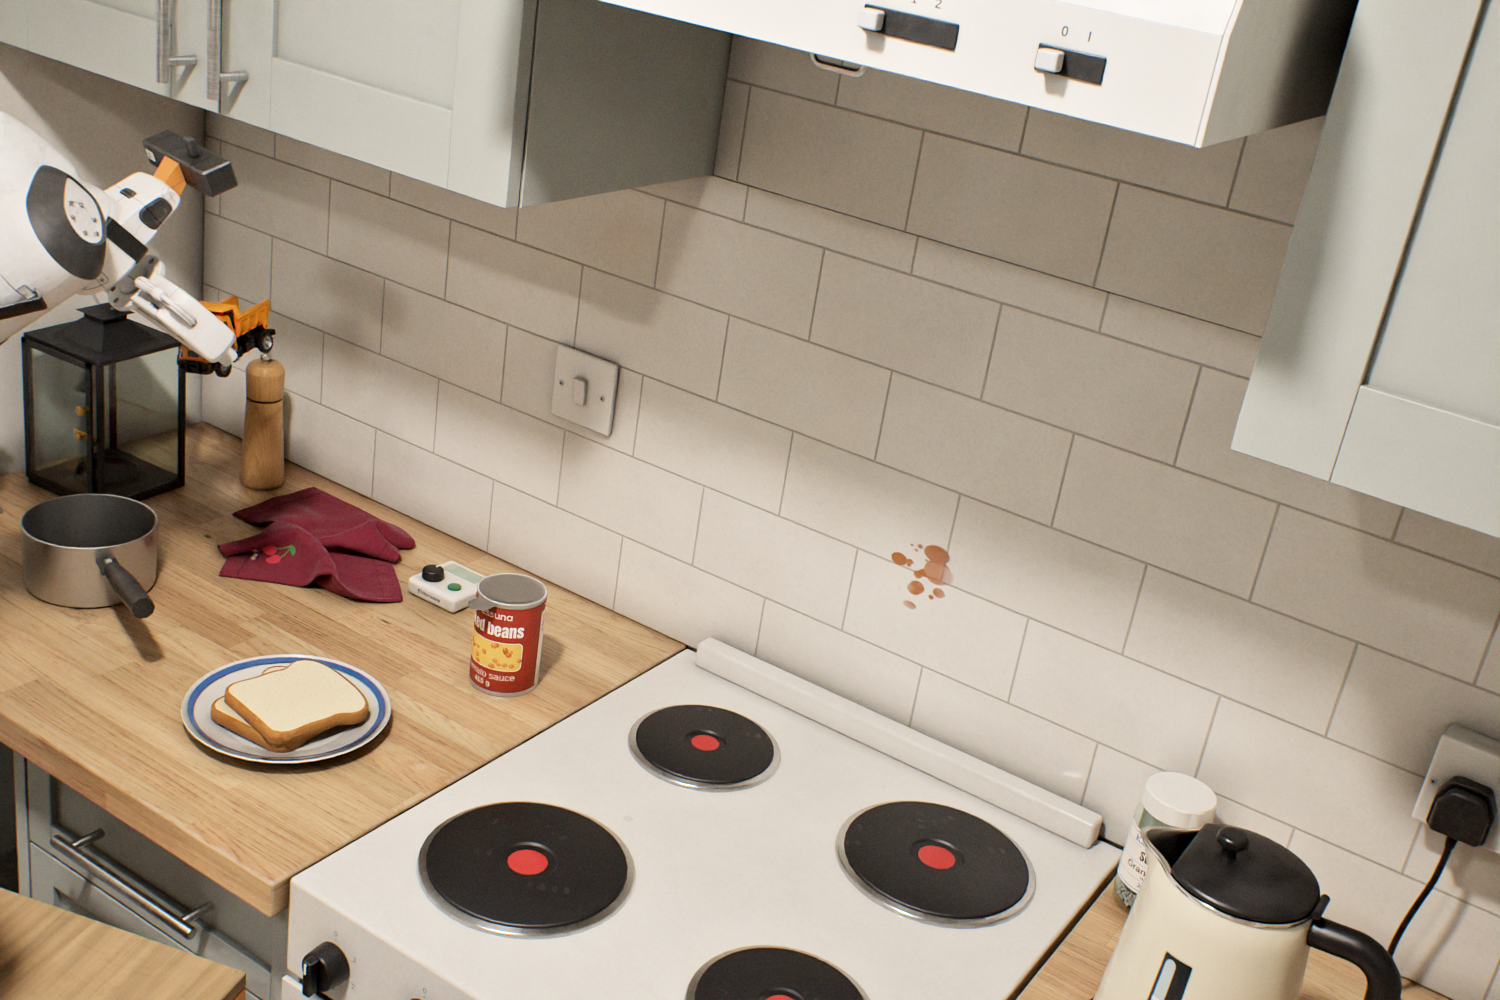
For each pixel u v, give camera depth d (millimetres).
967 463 1589
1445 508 1039
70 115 1904
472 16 1369
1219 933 1175
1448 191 995
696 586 1821
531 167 1415
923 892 1474
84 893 1616
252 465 2043
